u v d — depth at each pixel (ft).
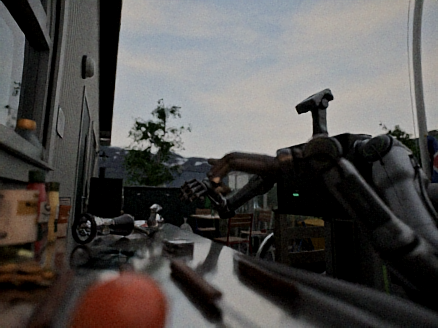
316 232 7.143
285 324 0.881
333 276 3.522
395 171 2.207
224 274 1.480
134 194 20.263
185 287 1.253
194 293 1.173
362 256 3.192
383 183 2.261
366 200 1.578
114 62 15.899
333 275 3.524
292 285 1.087
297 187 3.386
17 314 0.980
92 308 0.527
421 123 11.778
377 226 1.535
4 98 3.758
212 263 1.732
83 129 9.056
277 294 1.169
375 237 1.541
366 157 2.584
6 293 1.189
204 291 1.045
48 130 3.913
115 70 16.500
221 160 1.907
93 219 2.374
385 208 1.559
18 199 1.580
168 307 0.608
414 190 2.031
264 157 1.783
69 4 4.996
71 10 5.224
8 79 3.811
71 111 6.129
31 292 1.170
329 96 3.450
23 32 3.558
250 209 18.913
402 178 2.143
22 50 3.788
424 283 1.452
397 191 2.116
